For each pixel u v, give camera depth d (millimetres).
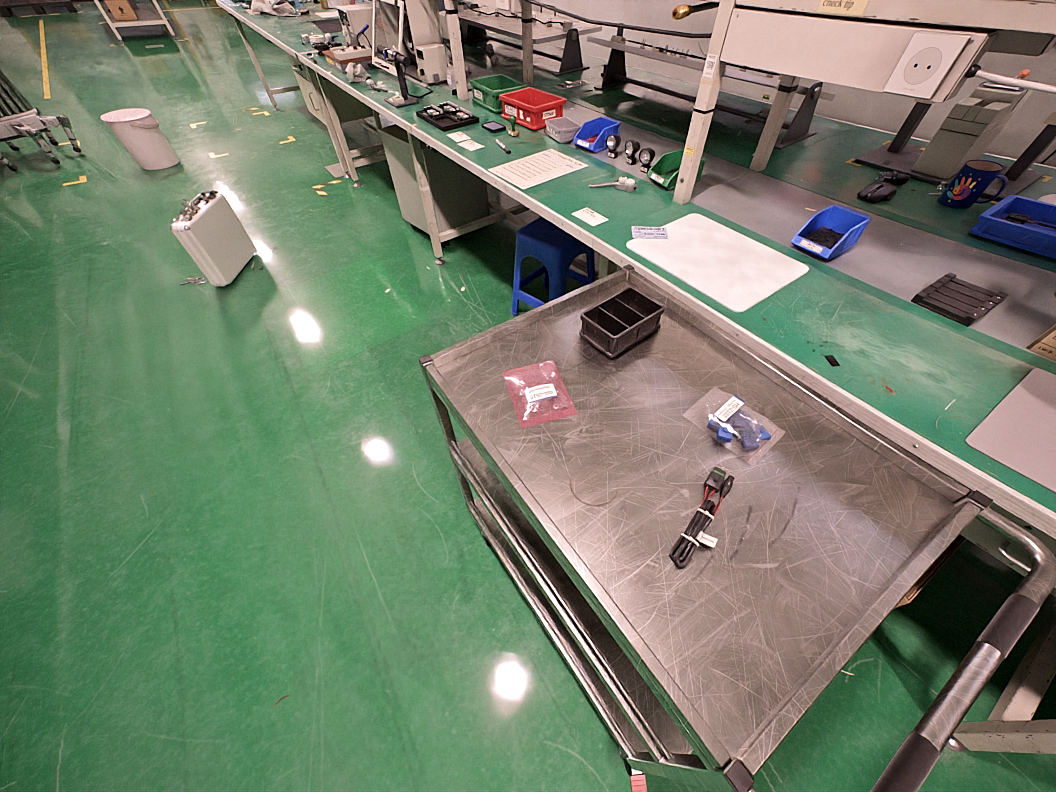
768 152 1434
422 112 1898
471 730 1130
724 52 1031
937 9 752
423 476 1631
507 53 2653
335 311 2296
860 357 882
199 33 6899
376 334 2167
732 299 1008
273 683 1209
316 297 2382
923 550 601
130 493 1610
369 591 1362
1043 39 923
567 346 920
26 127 3392
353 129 4131
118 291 2449
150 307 2350
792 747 1100
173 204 3145
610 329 923
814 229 1176
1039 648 1098
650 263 1120
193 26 7230
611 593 595
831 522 655
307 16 3499
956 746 1097
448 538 1471
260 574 1404
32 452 1742
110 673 1242
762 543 636
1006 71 2468
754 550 629
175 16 7740
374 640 1271
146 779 1096
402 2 2038
